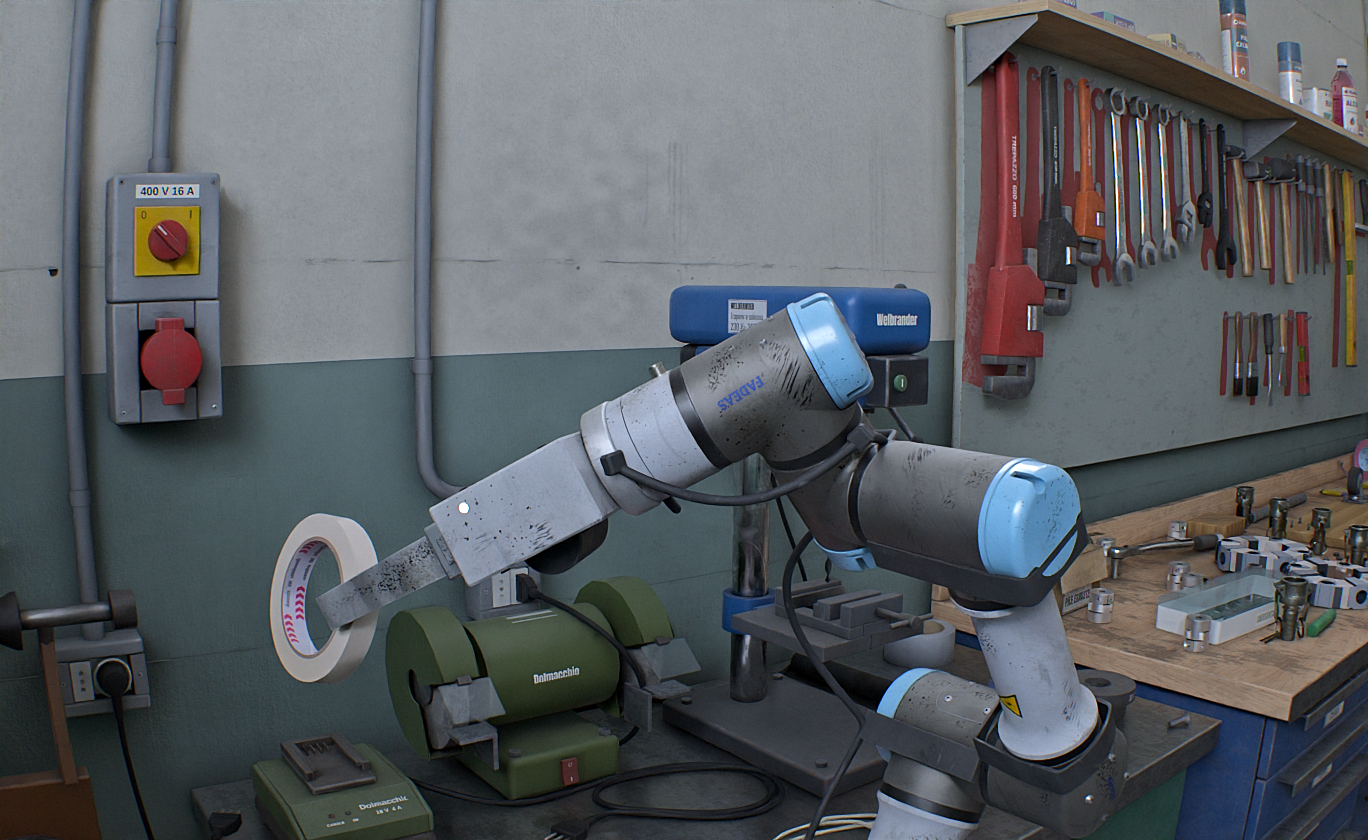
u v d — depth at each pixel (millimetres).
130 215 1035
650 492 618
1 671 1047
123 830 1141
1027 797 642
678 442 602
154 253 1043
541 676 1231
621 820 1175
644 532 1553
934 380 1883
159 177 1048
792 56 1624
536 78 1376
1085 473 2202
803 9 1628
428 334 1301
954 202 1872
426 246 1286
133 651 1101
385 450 1312
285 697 1259
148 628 1152
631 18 1450
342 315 1261
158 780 1166
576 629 1279
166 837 1174
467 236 1346
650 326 1522
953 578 572
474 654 1170
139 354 1117
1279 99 2220
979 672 1648
